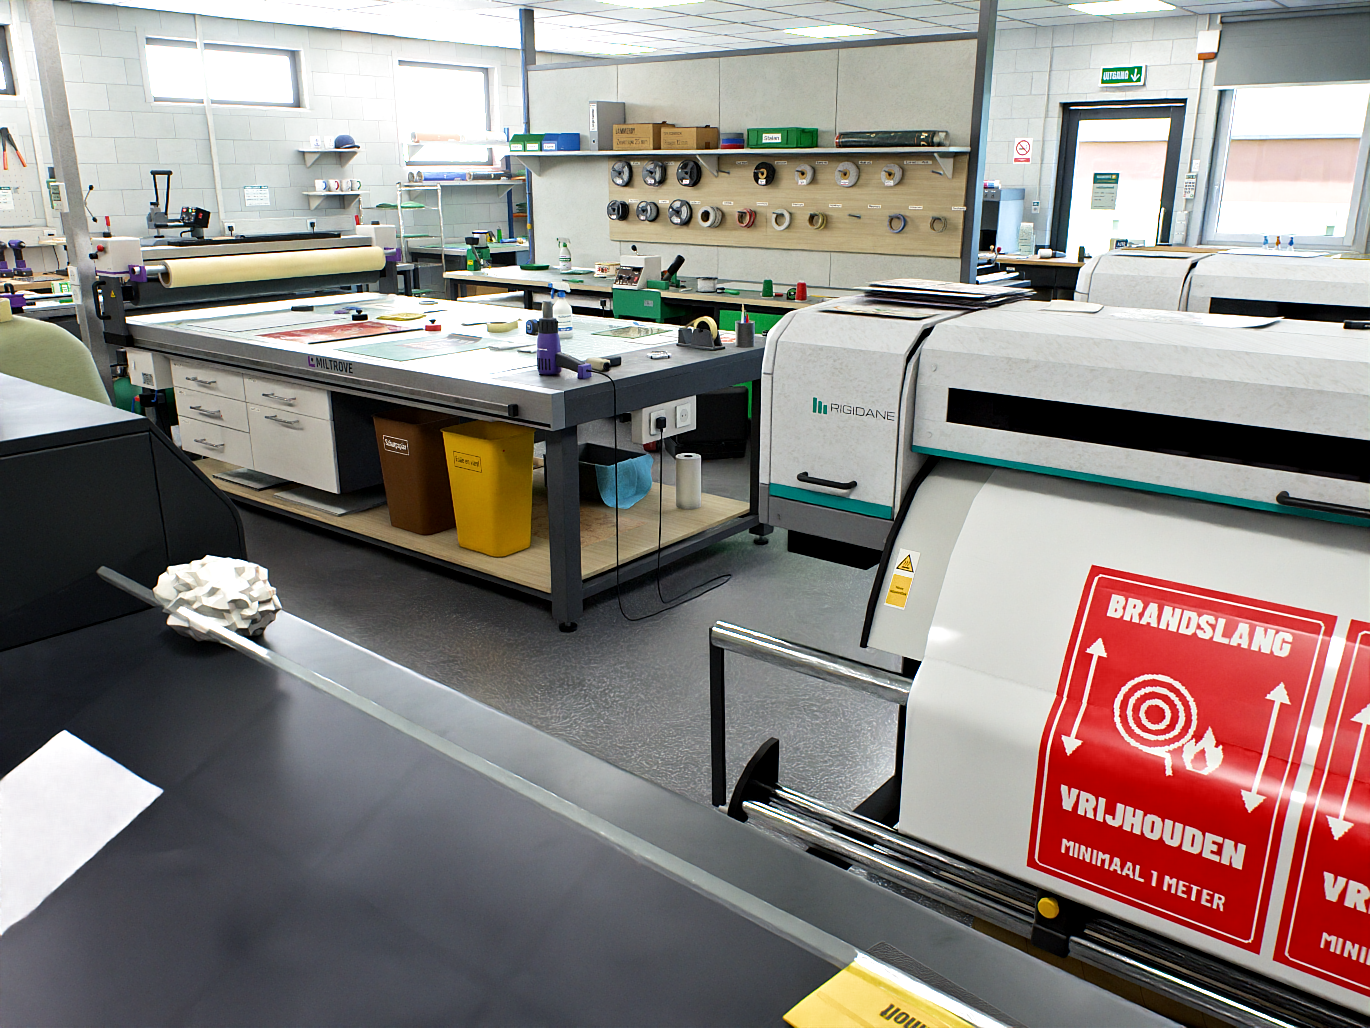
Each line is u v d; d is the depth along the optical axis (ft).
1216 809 5.995
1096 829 6.463
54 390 3.449
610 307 23.339
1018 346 6.972
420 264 32.263
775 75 22.499
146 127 26.742
